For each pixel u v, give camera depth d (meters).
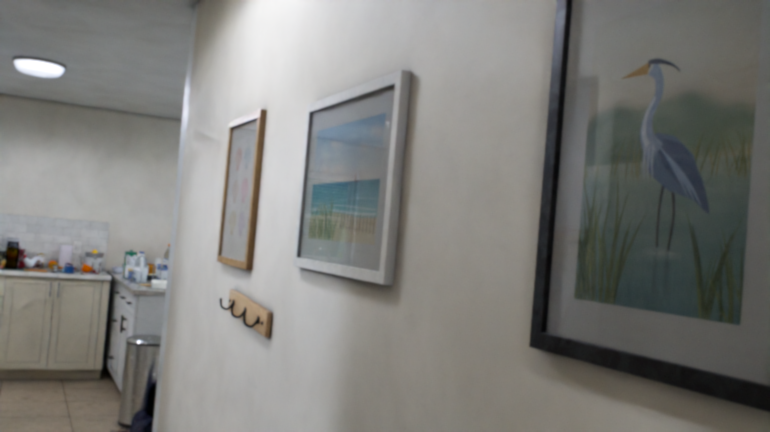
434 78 1.325
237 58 2.657
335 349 1.616
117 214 7.161
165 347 3.383
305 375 1.764
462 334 1.167
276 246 2.054
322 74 1.849
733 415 0.721
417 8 1.411
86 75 5.497
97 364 6.530
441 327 1.226
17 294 6.261
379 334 1.430
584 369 0.913
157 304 5.537
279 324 1.970
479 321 1.127
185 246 3.184
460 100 1.237
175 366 3.142
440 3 1.331
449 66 1.281
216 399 2.485
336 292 1.640
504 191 1.100
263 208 2.199
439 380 1.216
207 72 3.104
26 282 6.283
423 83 1.361
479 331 1.125
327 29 1.846
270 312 2.020
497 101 1.138
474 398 1.121
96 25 4.025
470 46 1.224
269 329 2.021
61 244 6.949
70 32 4.231
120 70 5.199
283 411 1.879
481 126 1.172
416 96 1.382
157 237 7.323
